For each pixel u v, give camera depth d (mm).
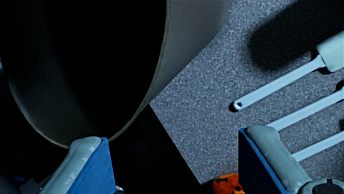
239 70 593
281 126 586
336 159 573
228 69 600
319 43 527
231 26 576
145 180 1895
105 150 123
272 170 98
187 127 661
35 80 420
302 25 534
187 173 1747
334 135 556
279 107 586
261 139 114
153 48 539
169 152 1785
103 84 494
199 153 667
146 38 544
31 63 419
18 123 2149
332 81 540
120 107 449
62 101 437
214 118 635
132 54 558
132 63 558
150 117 1653
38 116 403
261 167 103
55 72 449
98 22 529
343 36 508
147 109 1113
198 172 680
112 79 510
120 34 547
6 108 1593
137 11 528
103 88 488
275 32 553
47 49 443
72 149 119
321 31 525
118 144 923
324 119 562
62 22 464
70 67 472
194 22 386
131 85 507
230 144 638
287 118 577
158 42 530
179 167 1754
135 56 559
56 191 94
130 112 414
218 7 502
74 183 99
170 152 1783
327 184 86
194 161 676
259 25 559
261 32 561
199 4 395
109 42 550
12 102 1559
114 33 547
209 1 443
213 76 613
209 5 444
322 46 525
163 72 339
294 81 564
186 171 1746
